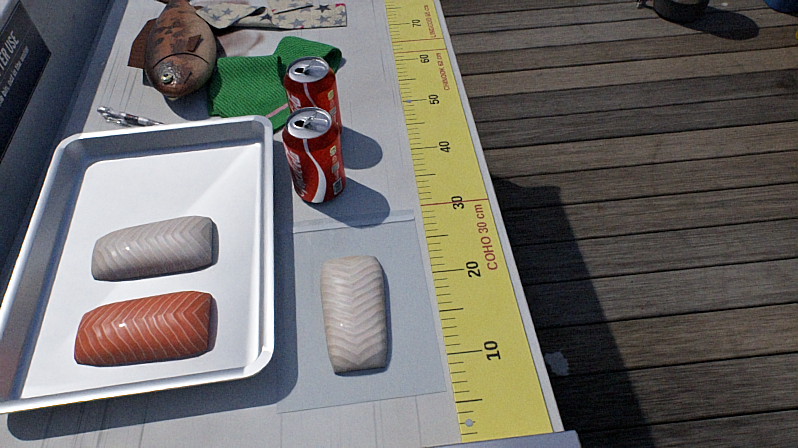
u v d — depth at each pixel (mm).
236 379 534
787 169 1954
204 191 724
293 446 526
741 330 1578
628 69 2324
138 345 569
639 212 1849
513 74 2321
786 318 1599
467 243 663
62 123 878
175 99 814
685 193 1907
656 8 2550
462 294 619
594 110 2170
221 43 936
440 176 731
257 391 560
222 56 913
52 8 891
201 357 579
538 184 1936
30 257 628
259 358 544
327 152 645
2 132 736
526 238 1793
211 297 623
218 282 636
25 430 541
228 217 696
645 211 1852
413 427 534
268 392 559
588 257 1742
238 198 715
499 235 674
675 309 1622
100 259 637
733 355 1532
